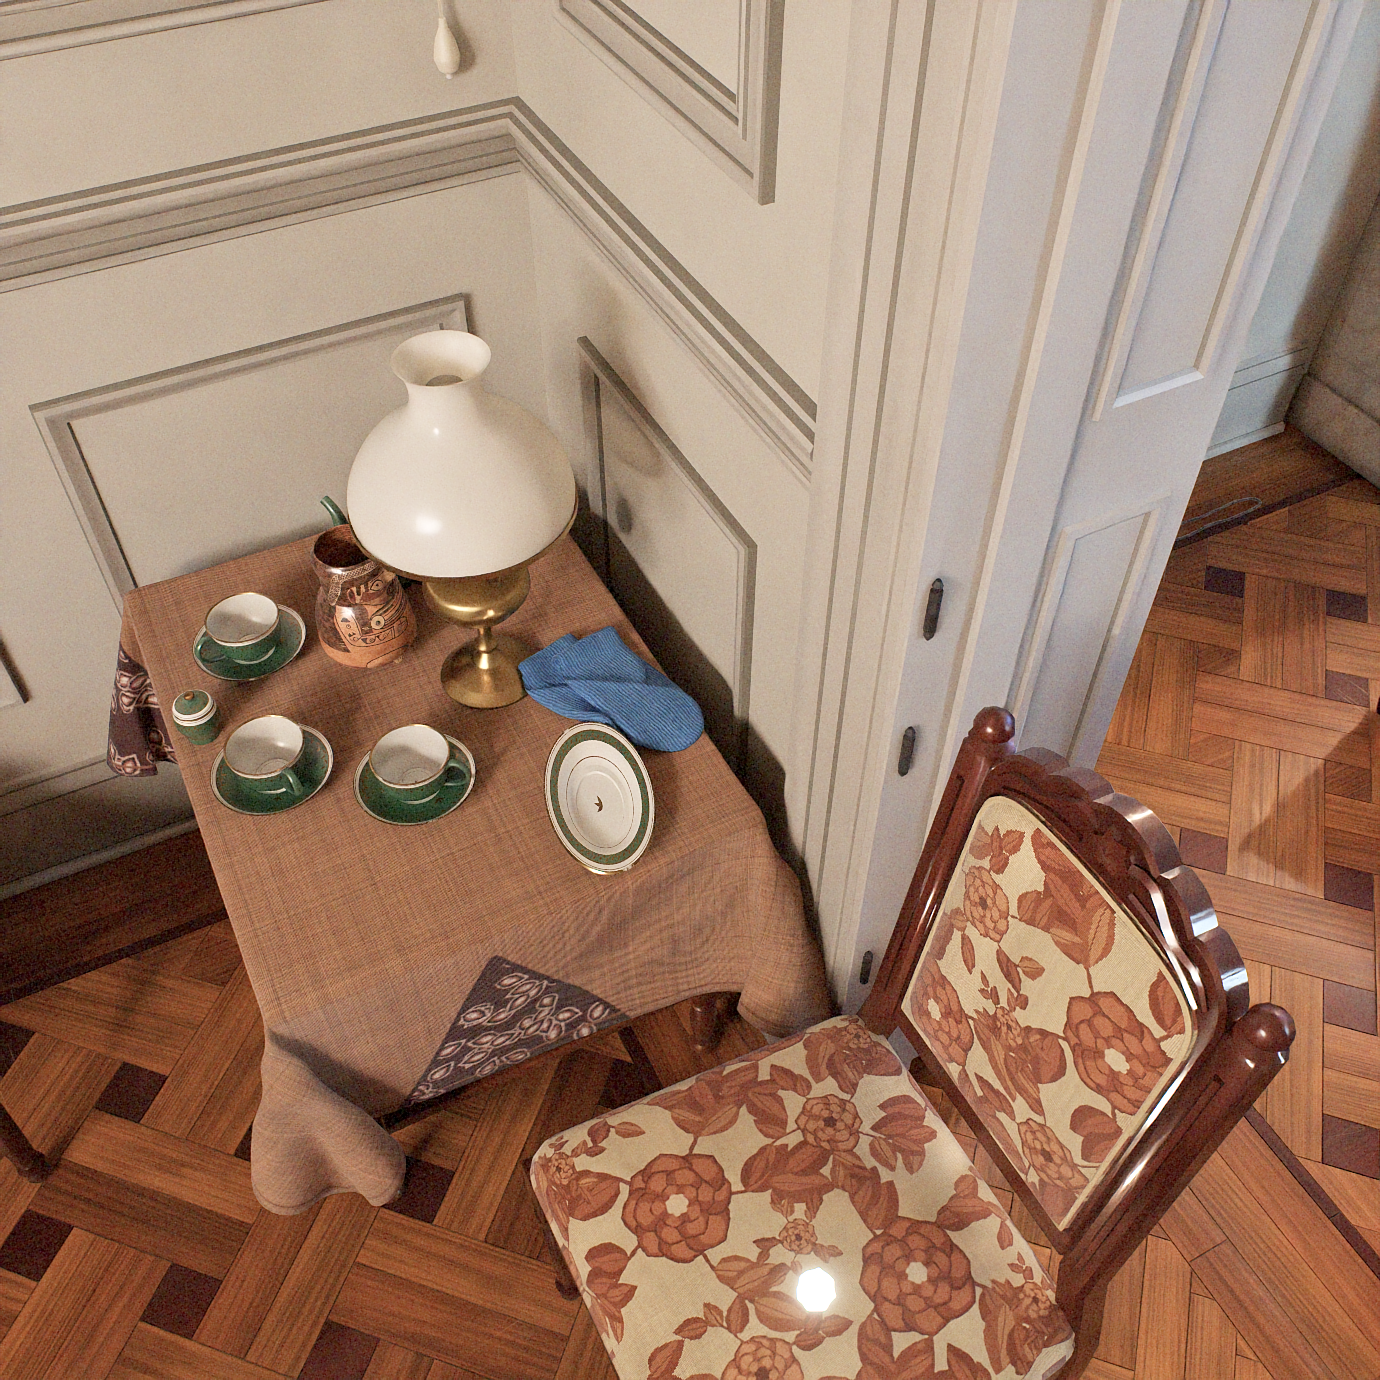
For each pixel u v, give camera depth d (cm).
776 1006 164.6
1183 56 91.1
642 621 198.2
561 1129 190.4
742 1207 135.1
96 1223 181.6
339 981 140.3
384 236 174.2
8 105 144.4
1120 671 146.2
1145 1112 110.9
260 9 147.8
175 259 163.7
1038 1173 124.1
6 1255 178.8
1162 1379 168.1
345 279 175.7
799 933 162.3
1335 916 213.9
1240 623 258.7
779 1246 132.4
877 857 149.2
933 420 106.2
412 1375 168.6
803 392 126.5
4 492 173.7
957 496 112.2
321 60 156.0
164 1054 198.3
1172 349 112.2
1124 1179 115.3
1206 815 227.5
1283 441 297.3
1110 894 107.2
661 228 143.7
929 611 120.6
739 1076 147.2
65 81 145.4
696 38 122.2
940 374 103.1
